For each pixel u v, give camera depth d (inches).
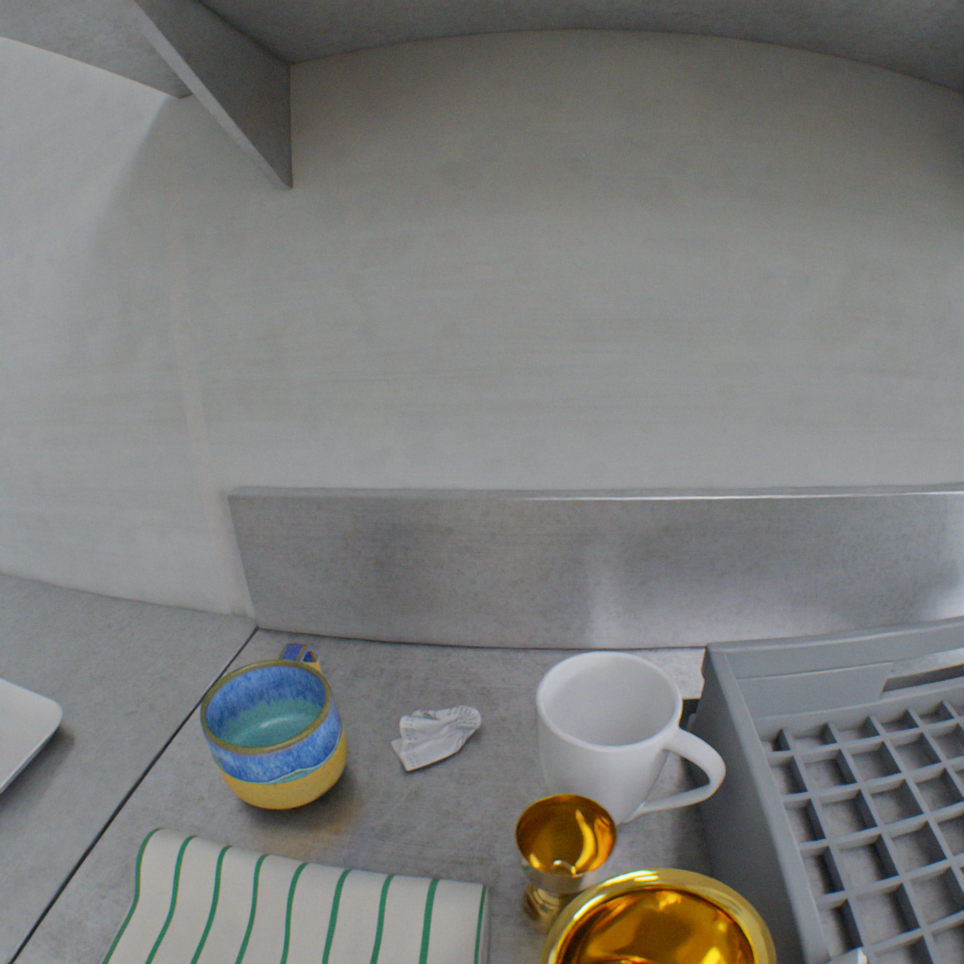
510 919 9.54
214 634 20.77
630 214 15.59
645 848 11.09
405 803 13.06
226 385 19.16
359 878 9.98
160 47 9.06
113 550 22.74
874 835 9.17
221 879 9.61
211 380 19.18
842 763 11.92
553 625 19.26
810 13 10.18
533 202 15.87
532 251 16.38
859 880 8.51
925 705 12.82
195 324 18.54
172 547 22.02
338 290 17.53
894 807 10.19
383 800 13.15
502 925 9.40
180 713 16.02
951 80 11.06
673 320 16.47
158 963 7.23
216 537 21.40
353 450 19.32
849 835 9.41
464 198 16.08
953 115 12.13
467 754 14.84
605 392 17.52
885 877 8.29
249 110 13.09
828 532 16.78
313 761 12.13
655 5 11.60
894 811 10.06
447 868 11.01
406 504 18.44
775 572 17.52
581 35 13.80
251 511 19.41
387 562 19.28
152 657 18.93
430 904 9.30
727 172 14.66
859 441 16.72
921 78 11.84
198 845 10.17
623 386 17.37
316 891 9.45
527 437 18.35
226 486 20.56
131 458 20.85
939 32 8.54
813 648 12.59
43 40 8.52
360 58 14.82
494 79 14.67
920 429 16.16
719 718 11.51
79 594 23.25
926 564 16.59
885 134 13.10
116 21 9.16
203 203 17.01
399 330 17.73
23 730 13.57
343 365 18.35
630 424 17.74
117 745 14.10
